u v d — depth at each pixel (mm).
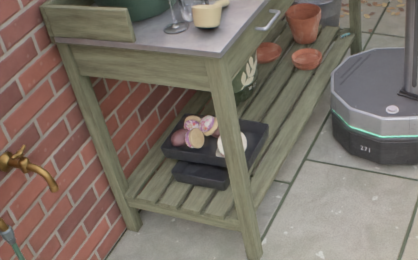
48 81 1735
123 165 2212
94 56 1704
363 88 2367
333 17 3012
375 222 2232
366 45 3083
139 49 1593
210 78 1605
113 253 2234
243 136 2123
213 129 2174
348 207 2295
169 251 2218
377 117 2237
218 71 1577
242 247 2203
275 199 2357
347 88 2375
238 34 1584
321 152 2523
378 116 2239
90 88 1845
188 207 2080
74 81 1800
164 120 2416
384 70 2444
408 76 2246
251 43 1736
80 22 1593
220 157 2086
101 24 1574
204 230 2276
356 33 2786
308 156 2513
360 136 2346
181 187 2152
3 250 1702
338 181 2396
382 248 2145
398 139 2287
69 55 1725
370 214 2261
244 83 2393
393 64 2470
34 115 1712
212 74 1592
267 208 2327
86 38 1630
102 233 2173
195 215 2092
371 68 2460
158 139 2354
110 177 2097
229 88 1642
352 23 2754
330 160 2485
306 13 2753
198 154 2111
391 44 3063
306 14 2756
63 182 1906
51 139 1807
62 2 1666
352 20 2742
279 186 2405
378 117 2235
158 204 2132
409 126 2244
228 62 1626
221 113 1685
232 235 2247
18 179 1706
